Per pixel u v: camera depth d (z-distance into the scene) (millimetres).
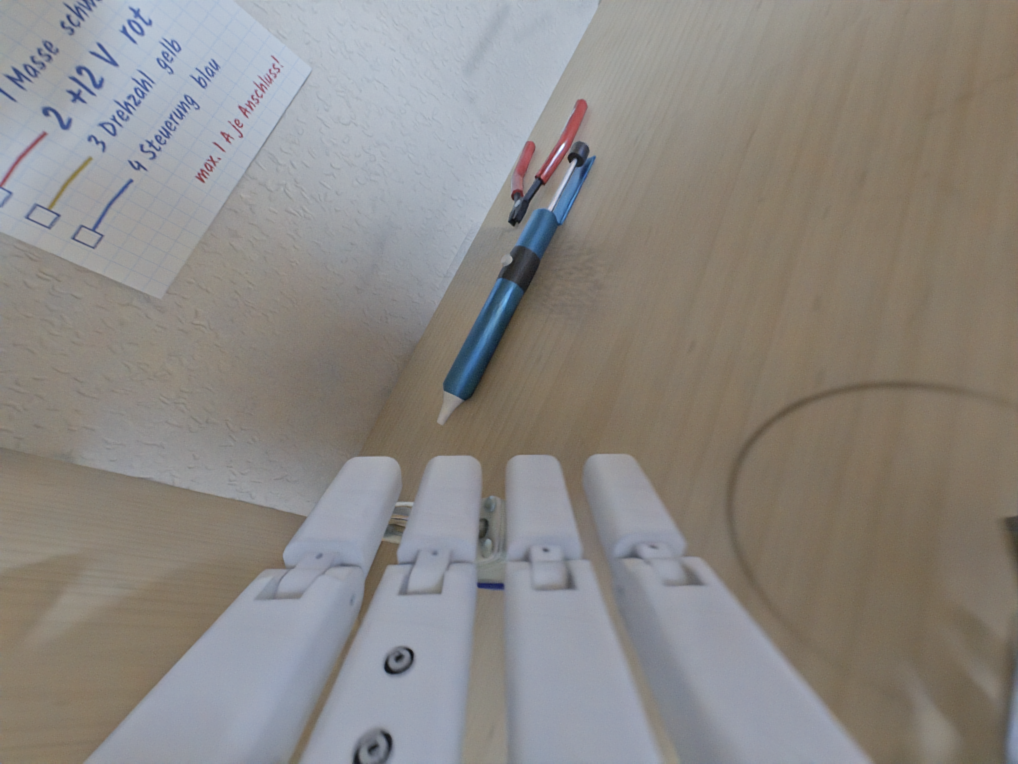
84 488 200
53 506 175
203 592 164
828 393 94
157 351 253
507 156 403
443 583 59
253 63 269
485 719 119
